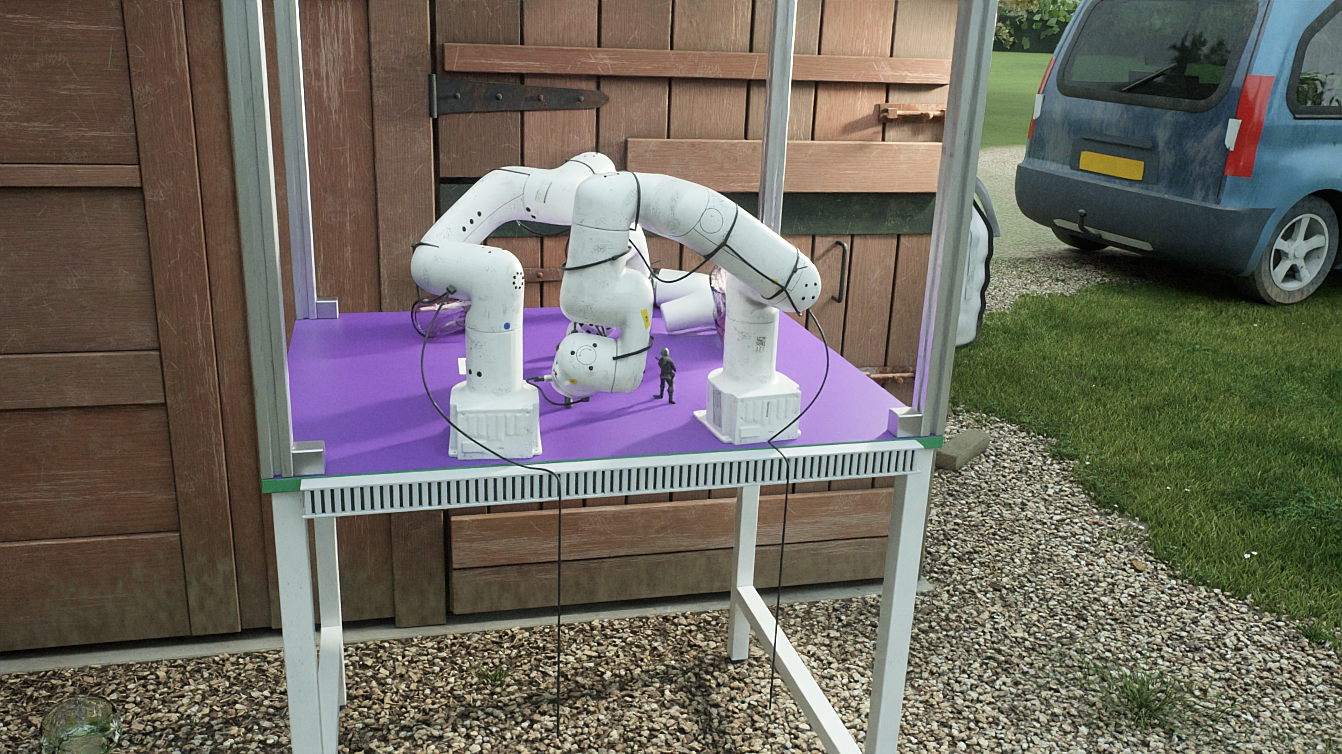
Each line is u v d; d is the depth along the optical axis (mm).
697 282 2310
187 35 2251
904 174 2680
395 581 2714
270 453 1447
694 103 2531
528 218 1685
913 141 2685
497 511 2734
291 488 1469
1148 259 7509
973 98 1555
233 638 2687
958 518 3528
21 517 2479
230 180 2356
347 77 2341
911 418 1686
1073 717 2527
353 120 2371
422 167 2421
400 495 1483
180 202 2334
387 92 2356
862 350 2832
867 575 3029
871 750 1901
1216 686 2680
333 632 2351
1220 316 6024
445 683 2557
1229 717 2558
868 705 2535
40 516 2488
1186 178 6158
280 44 2002
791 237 2689
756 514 2557
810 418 1756
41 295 2344
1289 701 2630
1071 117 6938
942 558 3243
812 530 2939
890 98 2637
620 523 2798
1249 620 2980
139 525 2547
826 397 1855
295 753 1604
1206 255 6076
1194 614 2986
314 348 1996
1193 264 6230
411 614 2752
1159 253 6396
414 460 1534
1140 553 3351
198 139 2316
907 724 2496
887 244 2756
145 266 2374
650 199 1472
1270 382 4947
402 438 1608
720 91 2537
